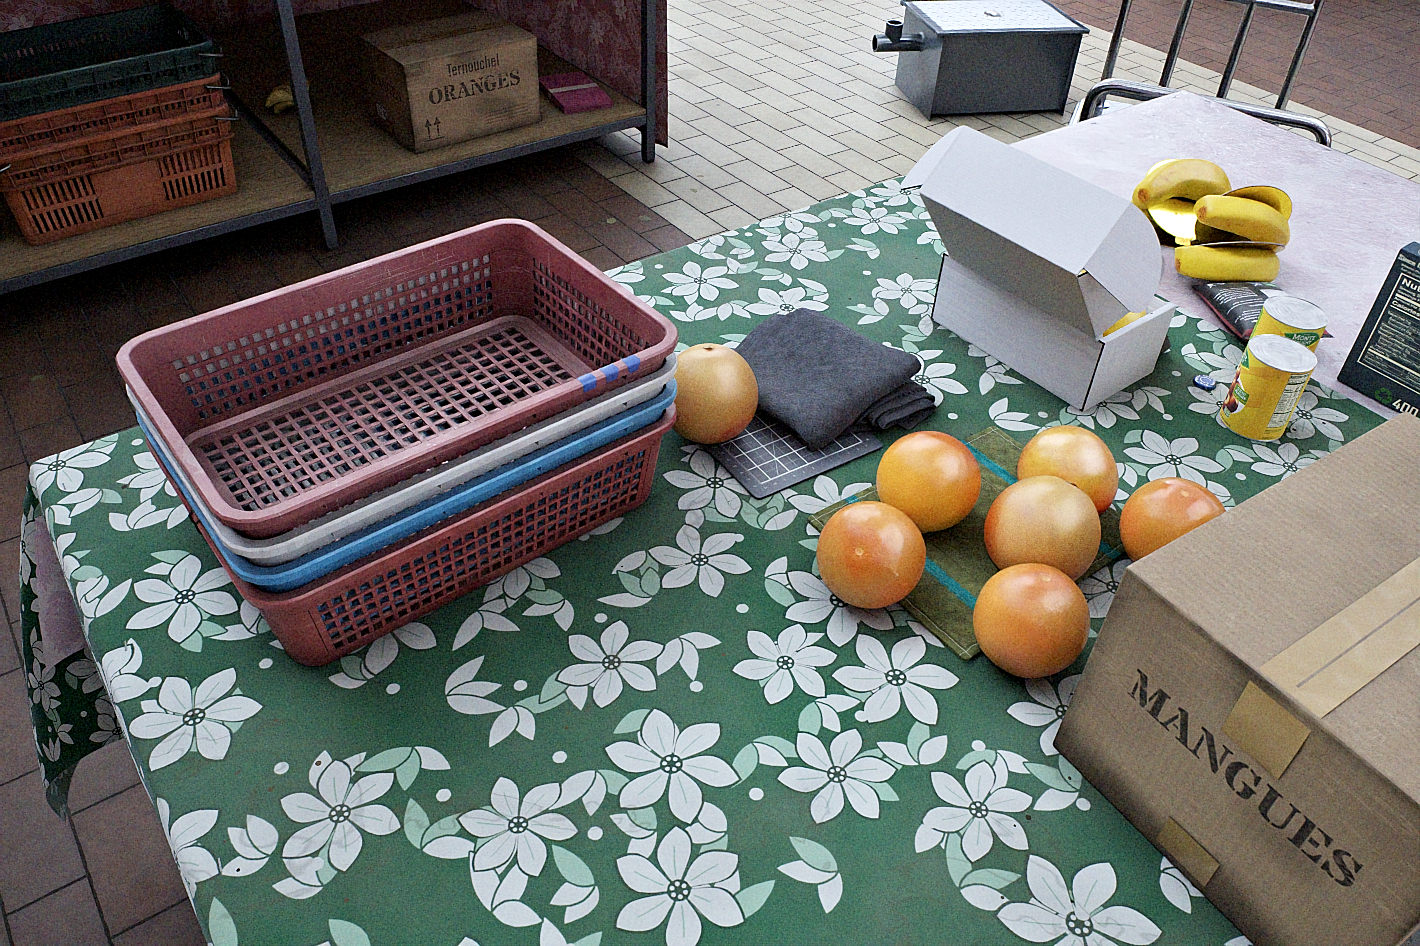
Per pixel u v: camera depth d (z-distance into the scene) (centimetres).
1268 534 79.5
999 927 78.2
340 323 108.0
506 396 110.1
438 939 75.9
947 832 84.0
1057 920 78.7
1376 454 87.6
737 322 139.3
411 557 92.4
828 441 118.6
